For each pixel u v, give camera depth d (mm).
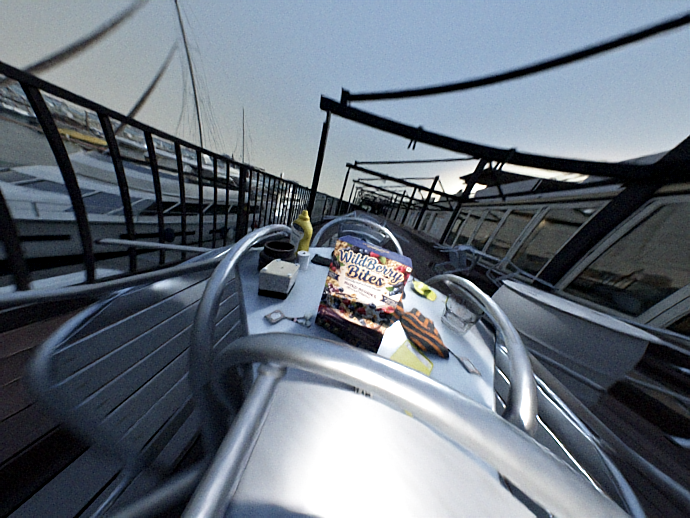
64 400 380
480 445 125
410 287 617
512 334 374
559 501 124
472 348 388
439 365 310
